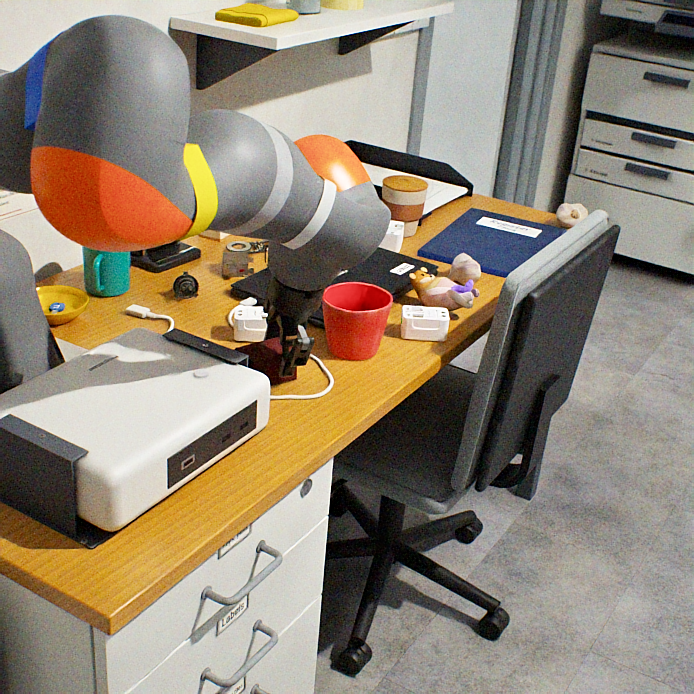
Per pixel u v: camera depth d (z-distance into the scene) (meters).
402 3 2.169
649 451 2.766
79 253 1.813
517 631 2.097
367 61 2.467
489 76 3.580
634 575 2.291
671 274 3.932
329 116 2.396
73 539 1.138
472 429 1.662
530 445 1.835
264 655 1.336
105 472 1.097
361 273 1.821
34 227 1.700
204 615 1.247
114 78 0.889
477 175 3.745
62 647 1.123
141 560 1.118
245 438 1.304
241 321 1.575
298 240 1.182
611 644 2.084
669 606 2.204
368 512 2.247
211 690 1.325
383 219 1.268
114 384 1.257
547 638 2.085
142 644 1.143
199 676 1.285
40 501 1.153
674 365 3.241
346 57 2.379
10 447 1.145
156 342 1.364
